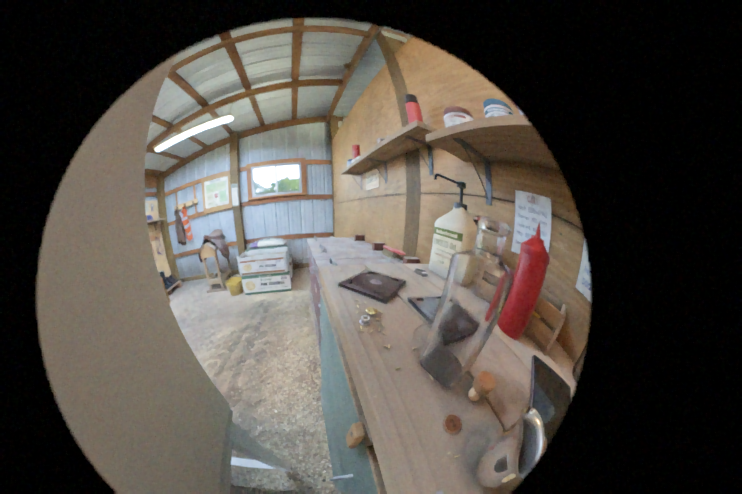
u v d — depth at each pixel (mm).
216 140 1889
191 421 114
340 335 285
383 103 598
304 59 458
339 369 309
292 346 1465
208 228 2756
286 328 1694
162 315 114
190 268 3071
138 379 68
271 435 761
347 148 1548
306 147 2262
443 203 552
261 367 1248
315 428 811
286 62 482
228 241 2945
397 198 921
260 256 2142
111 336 52
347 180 1813
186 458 78
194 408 128
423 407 129
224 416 186
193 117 880
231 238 2926
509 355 140
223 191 2430
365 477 132
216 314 1944
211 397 170
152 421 65
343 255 1105
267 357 1346
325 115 1921
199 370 161
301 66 586
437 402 129
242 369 1219
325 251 1218
